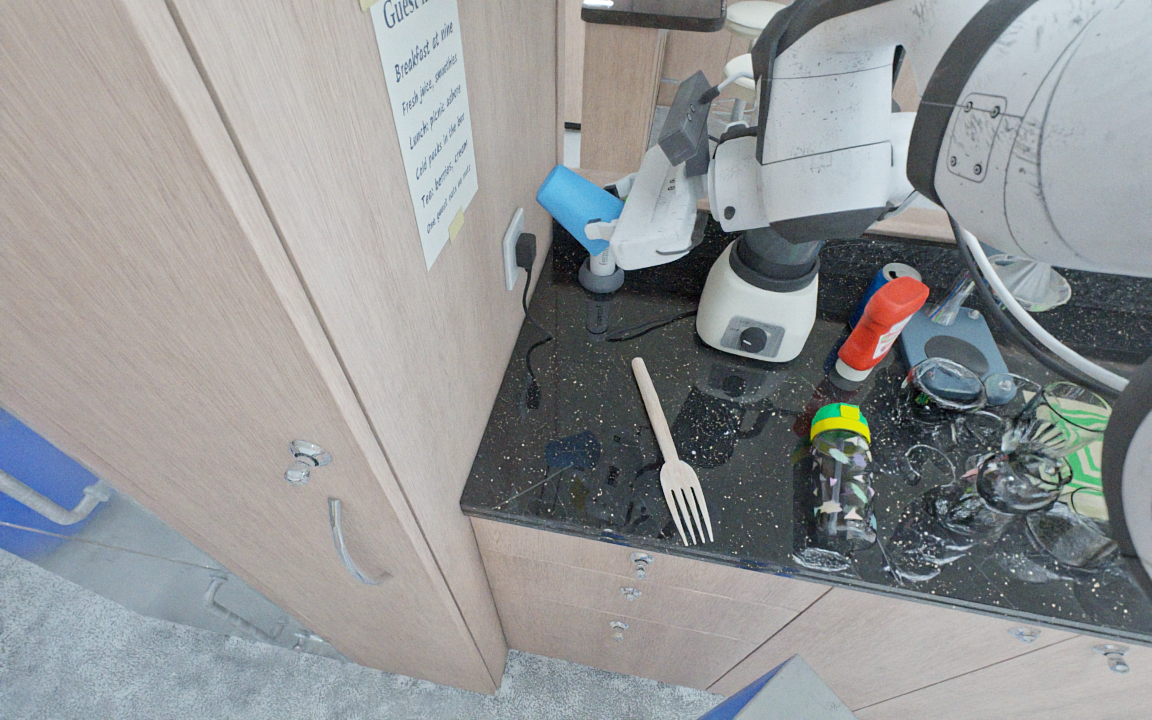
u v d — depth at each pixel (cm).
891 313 69.6
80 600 144.2
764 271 75.1
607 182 94.1
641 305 92.3
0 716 126.9
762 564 64.2
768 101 40.6
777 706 59.8
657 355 84.8
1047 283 69.8
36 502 55.1
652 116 289.7
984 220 22.7
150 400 40.7
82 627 139.8
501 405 77.8
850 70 37.0
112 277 29.8
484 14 50.2
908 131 44.4
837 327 89.7
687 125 46.8
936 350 83.9
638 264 53.8
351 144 32.1
